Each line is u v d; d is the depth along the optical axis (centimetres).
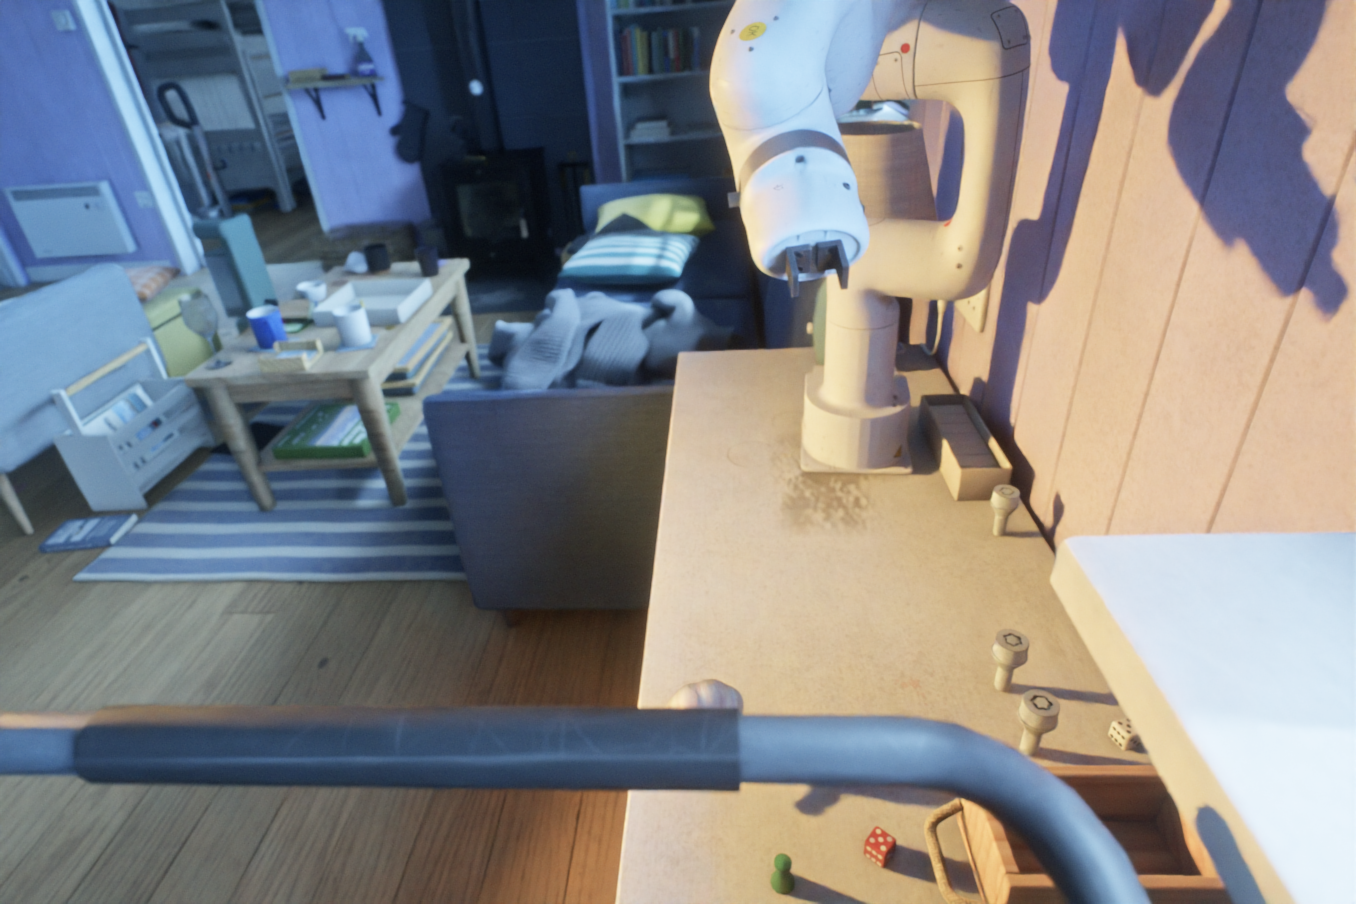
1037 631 65.1
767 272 47.6
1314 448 41.5
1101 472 65.7
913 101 126.5
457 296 269.7
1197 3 50.7
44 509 227.0
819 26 46.8
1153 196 56.6
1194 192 51.6
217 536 207.5
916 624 66.8
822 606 69.6
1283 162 43.3
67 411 206.4
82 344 227.1
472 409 137.4
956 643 64.5
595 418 136.4
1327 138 40.1
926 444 92.9
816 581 72.6
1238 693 25.3
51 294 218.5
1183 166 52.8
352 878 121.4
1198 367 51.6
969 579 71.3
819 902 46.9
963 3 62.8
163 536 209.3
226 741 26.4
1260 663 26.3
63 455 214.1
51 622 181.5
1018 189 82.4
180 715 27.4
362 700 153.5
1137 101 58.3
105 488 219.5
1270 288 44.6
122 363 225.9
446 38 371.8
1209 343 50.4
